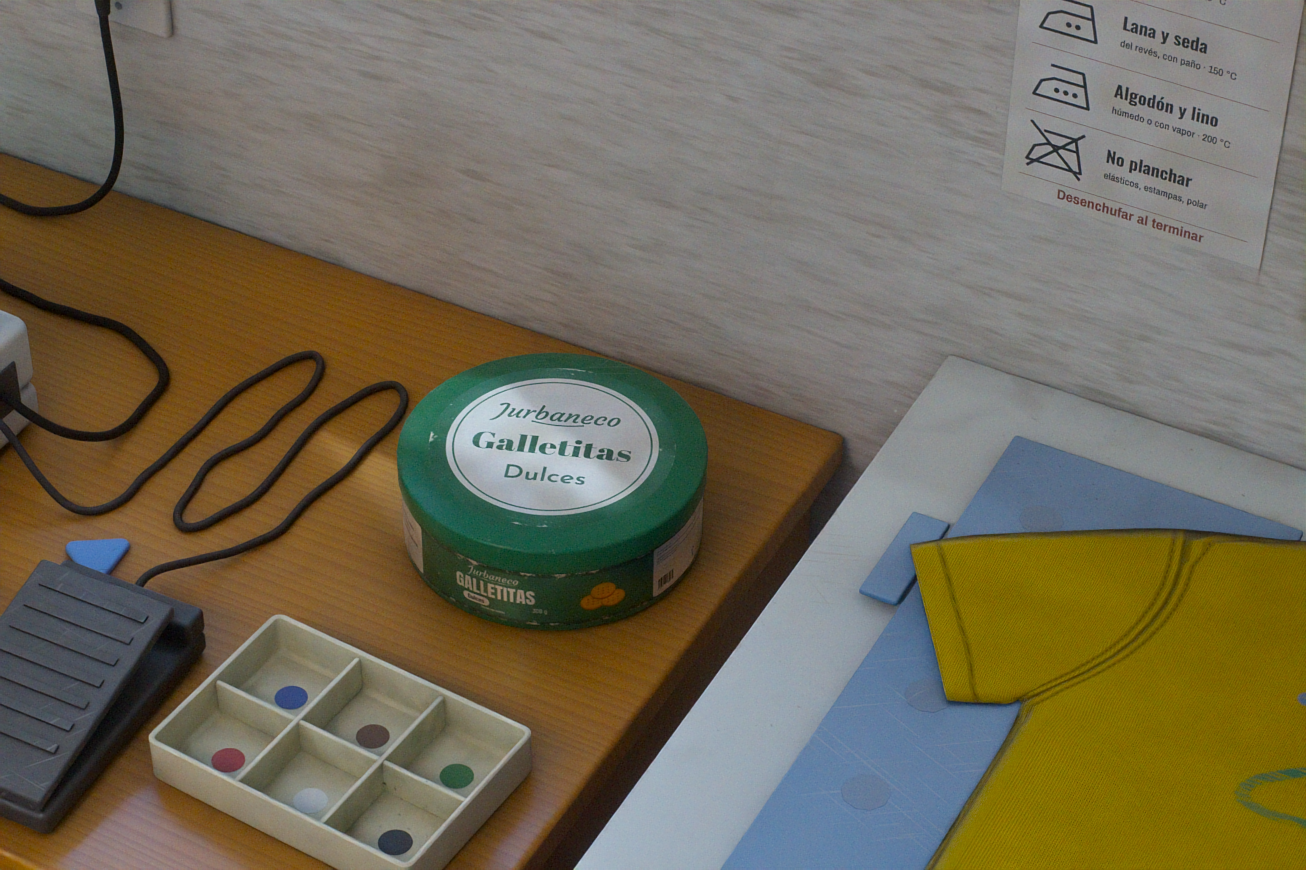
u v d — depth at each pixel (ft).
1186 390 5.440
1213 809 4.685
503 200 5.979
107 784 5.138
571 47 5.661
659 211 5.799
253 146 6.230
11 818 5.038
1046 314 5.494
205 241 6.348
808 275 5.714
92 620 5.221
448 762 5.176
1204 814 4.676
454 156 5.972
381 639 5.427
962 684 4.895
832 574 5.166
